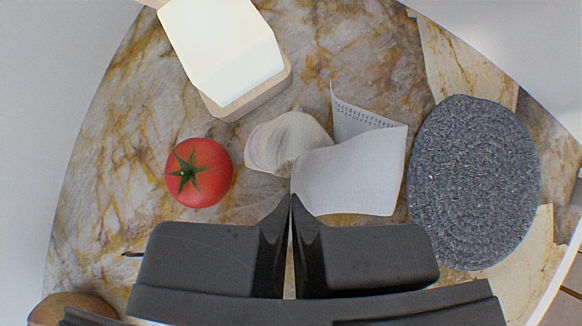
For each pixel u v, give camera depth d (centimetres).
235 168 20.7
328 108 20.1
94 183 21.9
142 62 21.5
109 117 21.8
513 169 18.1
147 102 21.4
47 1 11.9
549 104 17.3
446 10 17.0
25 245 18.9
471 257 18.4
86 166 22.0
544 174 18.3
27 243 19.1
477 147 18.4
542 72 15.0
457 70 19.2
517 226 18.1
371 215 19.9
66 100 18.6
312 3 20.2
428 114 19.5
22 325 20.0
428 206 18.8
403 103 19.7
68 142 21.2
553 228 18.2
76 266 22.3
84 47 17.7
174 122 21.1
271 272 5.6
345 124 19.8
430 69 19.4
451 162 18.7
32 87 14.4
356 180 18.4
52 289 22.8
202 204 17.0
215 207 20.8
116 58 21.8
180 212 21.1
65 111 19.1
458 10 16.1
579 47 10.4
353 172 17.8
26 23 11.3
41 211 20.3
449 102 18.6
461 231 18.6
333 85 20.1
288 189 20.4
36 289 21.8
